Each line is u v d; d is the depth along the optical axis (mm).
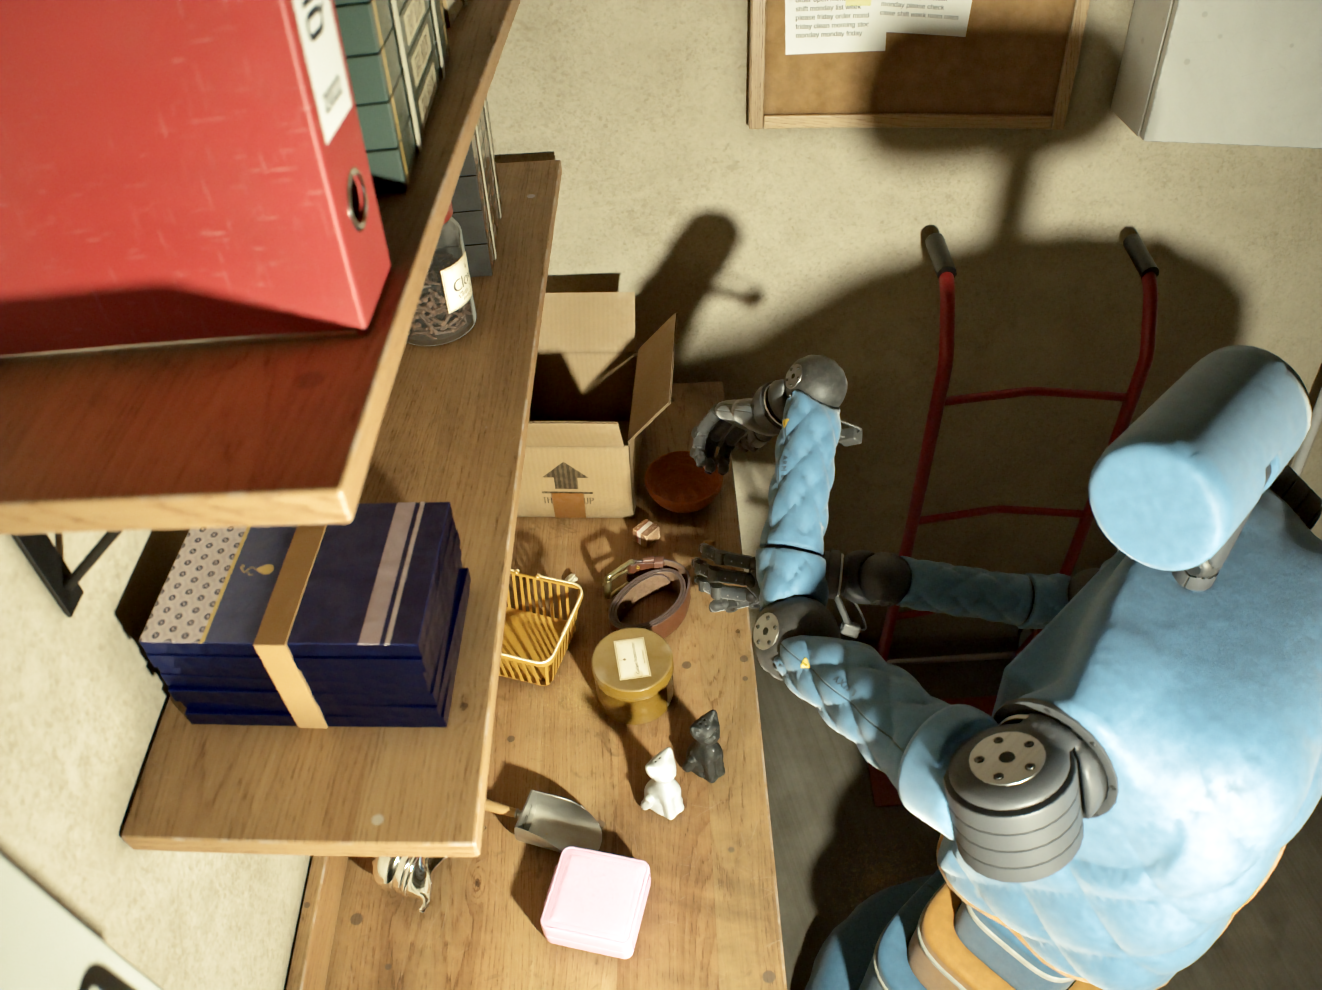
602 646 1226
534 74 1384
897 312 1694
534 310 1131
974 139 1464
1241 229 1569
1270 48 1219
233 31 385
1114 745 719
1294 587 788
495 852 1103
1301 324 1710
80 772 616
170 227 449
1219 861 695
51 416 462
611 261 1614
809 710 2236
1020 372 1790
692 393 1720
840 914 1874
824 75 1377
